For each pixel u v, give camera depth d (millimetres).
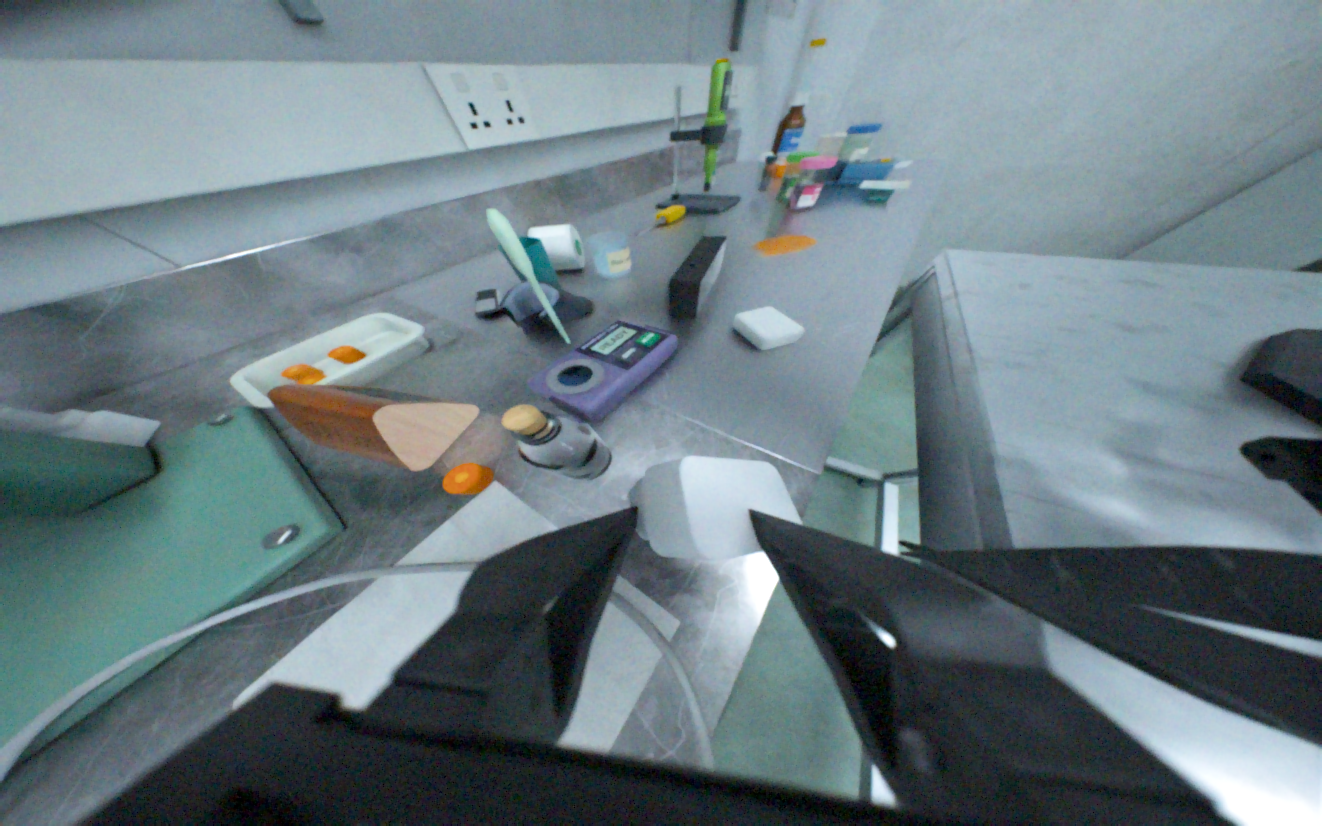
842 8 836
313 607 139
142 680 125
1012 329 195
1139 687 81
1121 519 111
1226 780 70
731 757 565
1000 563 75
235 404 256
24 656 124
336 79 271
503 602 53
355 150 304
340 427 163
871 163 582
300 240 326
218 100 234
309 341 275
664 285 355
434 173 394
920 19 790
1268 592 52
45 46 196
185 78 219
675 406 212
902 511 860
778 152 790
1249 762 71
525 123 407
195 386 281
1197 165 769
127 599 137
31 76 184
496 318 330
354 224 354
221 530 158
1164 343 175
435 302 374
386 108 305
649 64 552
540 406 223
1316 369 143
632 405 216
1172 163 784
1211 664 51
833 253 383
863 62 897
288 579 149
